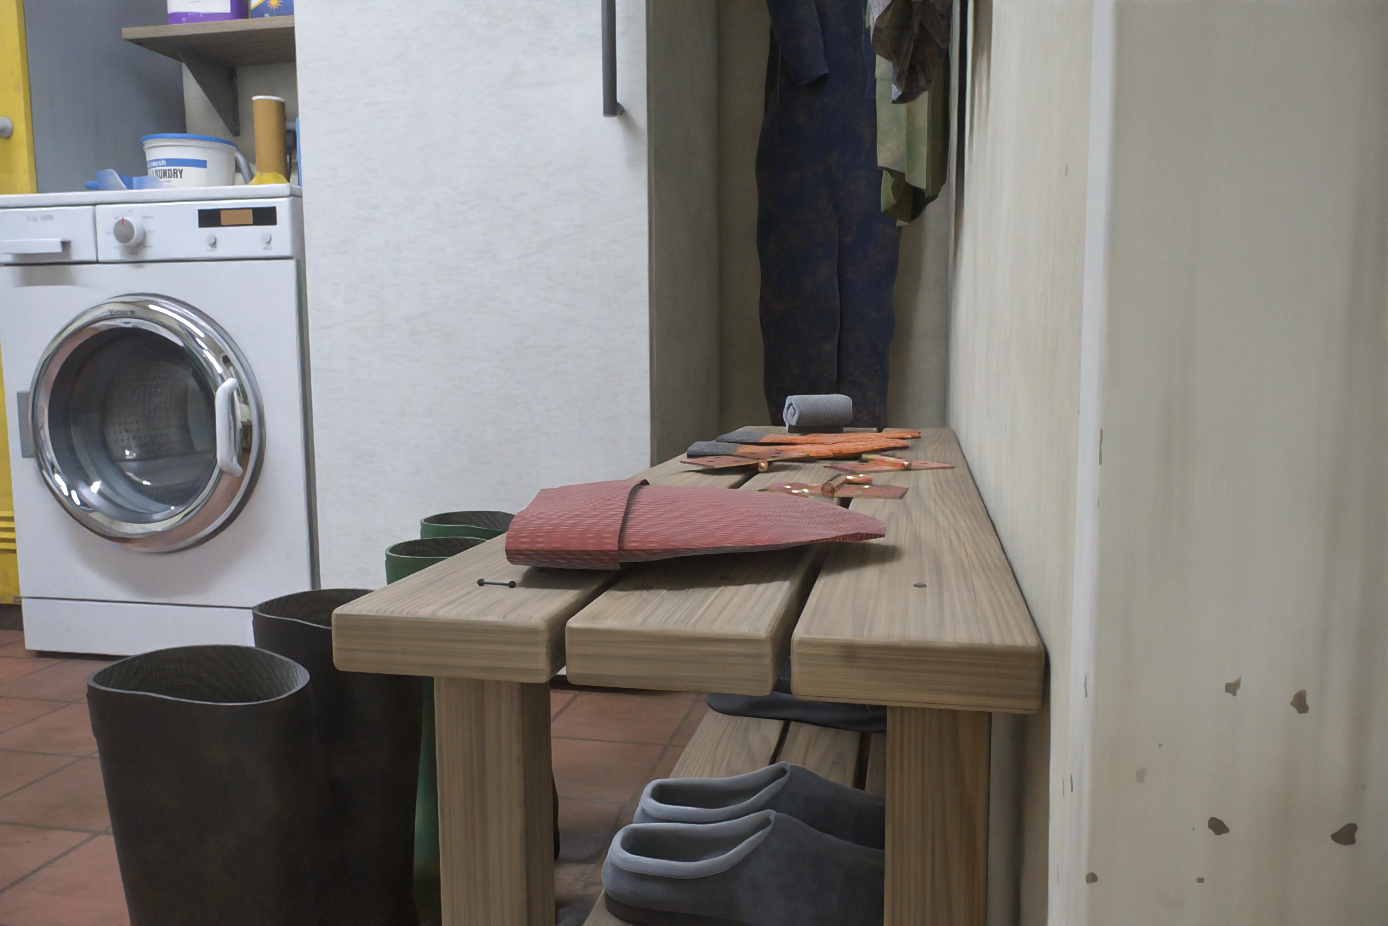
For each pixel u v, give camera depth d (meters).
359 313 1.764
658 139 1.694
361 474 1.796
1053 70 0.455
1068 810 0.360
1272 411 0.305
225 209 1.790
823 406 1.479
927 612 0.478
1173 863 0.325
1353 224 0.296
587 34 1.635
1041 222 0.490
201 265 1.816
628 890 0.823
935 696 0.437
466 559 0.604
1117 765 0.325
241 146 2.429
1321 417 0.303
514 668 0.474
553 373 1.707
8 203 1.878
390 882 0.818
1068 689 0.378
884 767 1.138
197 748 0.621
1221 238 0.303
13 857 1.198
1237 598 0.313
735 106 2.193
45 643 1.971
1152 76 0.302
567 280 1.685
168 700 0.618
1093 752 0.327
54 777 1.423
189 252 1.814
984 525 0.713
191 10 2.234
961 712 0.509
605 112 1.582
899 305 2.170
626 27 1.622
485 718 0.560
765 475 1.004
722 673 0.456
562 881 1.137
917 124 1.356
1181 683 0.319
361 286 1.758
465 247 1.714
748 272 2.226
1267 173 0.299
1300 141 0.296
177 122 2.422
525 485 1.738
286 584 1.852
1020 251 0.590
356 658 0.490
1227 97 0.299
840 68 2.037
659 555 0.534
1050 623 0.432
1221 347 0.306
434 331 1.741
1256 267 0.302
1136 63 0.302
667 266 1.770
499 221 1.697
